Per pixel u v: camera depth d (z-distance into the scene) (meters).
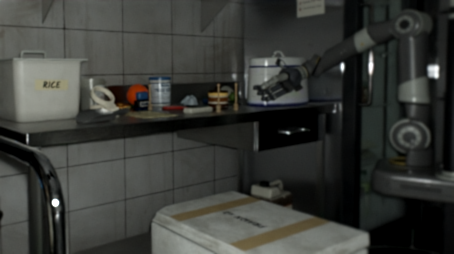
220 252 0.979
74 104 1.466
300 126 1.844
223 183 2.420
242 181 2.410
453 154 1.297
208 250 1.018
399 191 1.380
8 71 1.382
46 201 0.538
